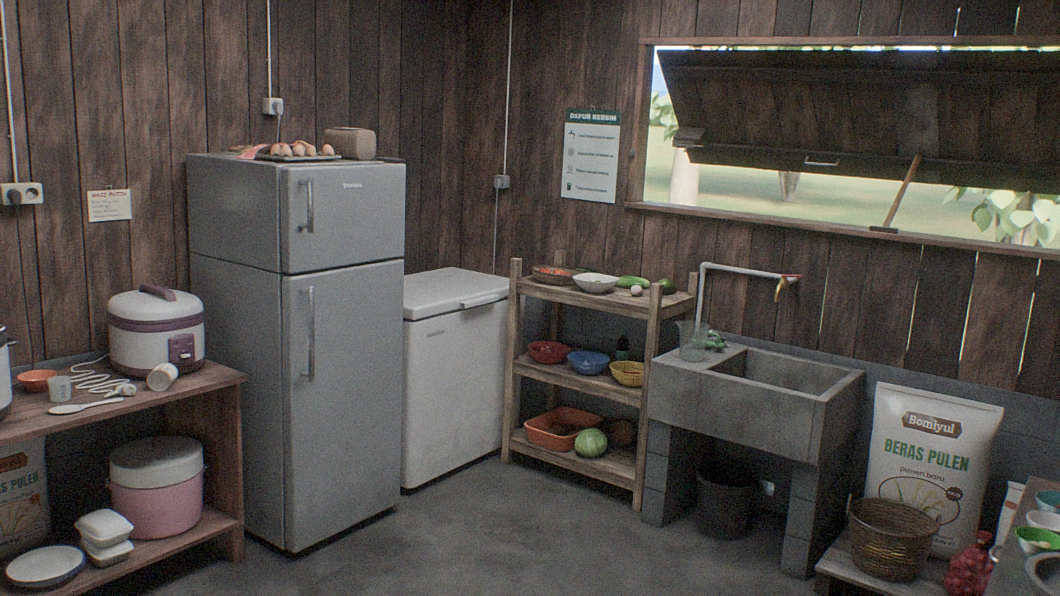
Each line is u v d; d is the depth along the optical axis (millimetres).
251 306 3017
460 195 4473
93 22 2817
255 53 3333
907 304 3241
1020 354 3038
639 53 3747
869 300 3322
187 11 3077
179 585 2931
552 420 4158
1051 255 2910
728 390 3189
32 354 2774
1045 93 3048
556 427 4011
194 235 3163
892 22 3126
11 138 2668
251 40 3309
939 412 3092
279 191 2841
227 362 3158
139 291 2952
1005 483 3129
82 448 3033
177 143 3132
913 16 3082
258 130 3403
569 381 3753
